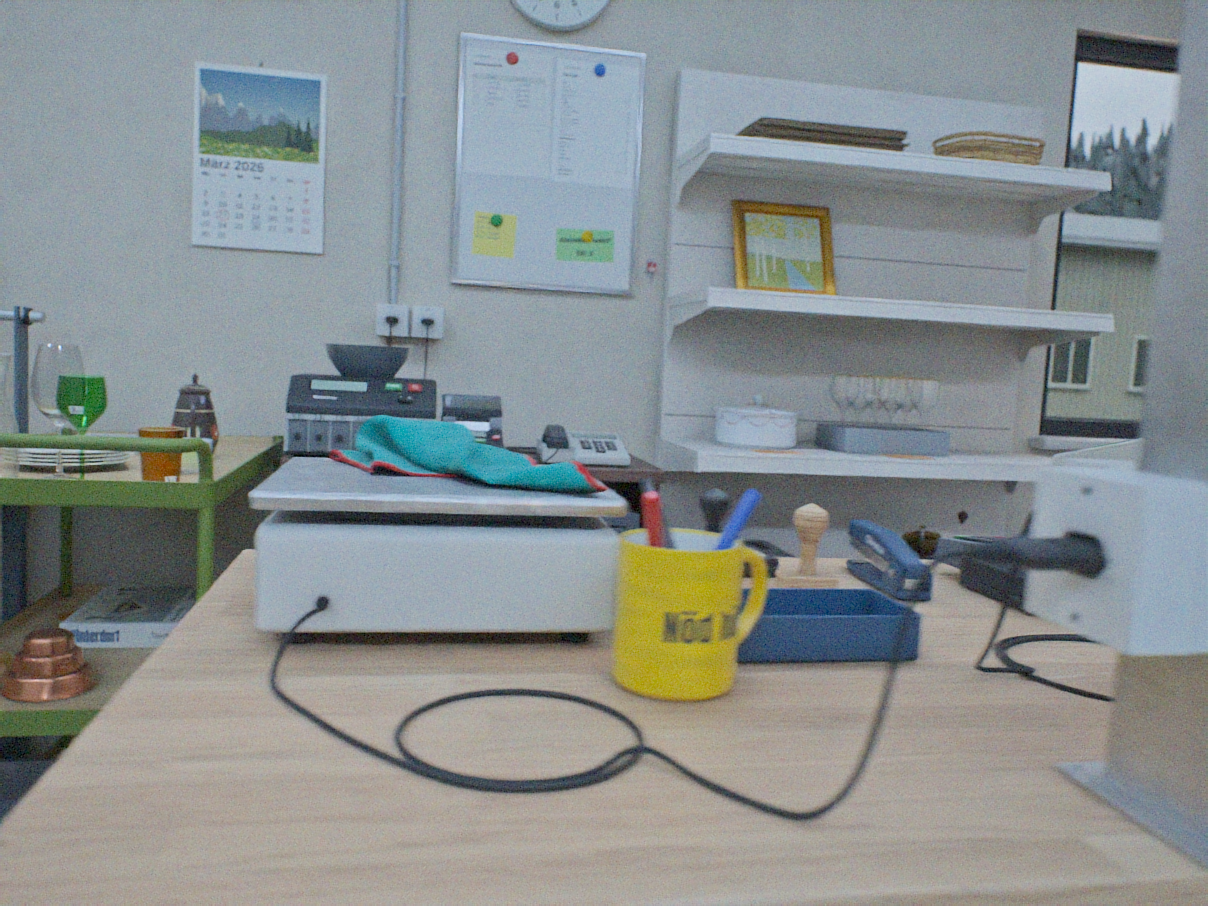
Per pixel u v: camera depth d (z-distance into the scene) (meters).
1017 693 0.653
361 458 0.826
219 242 2.292
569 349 2.478
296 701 0.568
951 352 2.600
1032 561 0.437
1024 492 2.755
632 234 2.462
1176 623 0.425
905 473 2.228
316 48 2.296
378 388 2.015
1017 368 2.640
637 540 0.653
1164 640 0.425
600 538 0.693
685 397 2.479
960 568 0.981
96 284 2.261
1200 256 0.460
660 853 0.414
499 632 0.689
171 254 2.284
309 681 0.603
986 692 0.651
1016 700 0.638
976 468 2.263
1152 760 0.479
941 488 2.635
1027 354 2.600
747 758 0.520
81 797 0.437
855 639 0.700
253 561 0.925
